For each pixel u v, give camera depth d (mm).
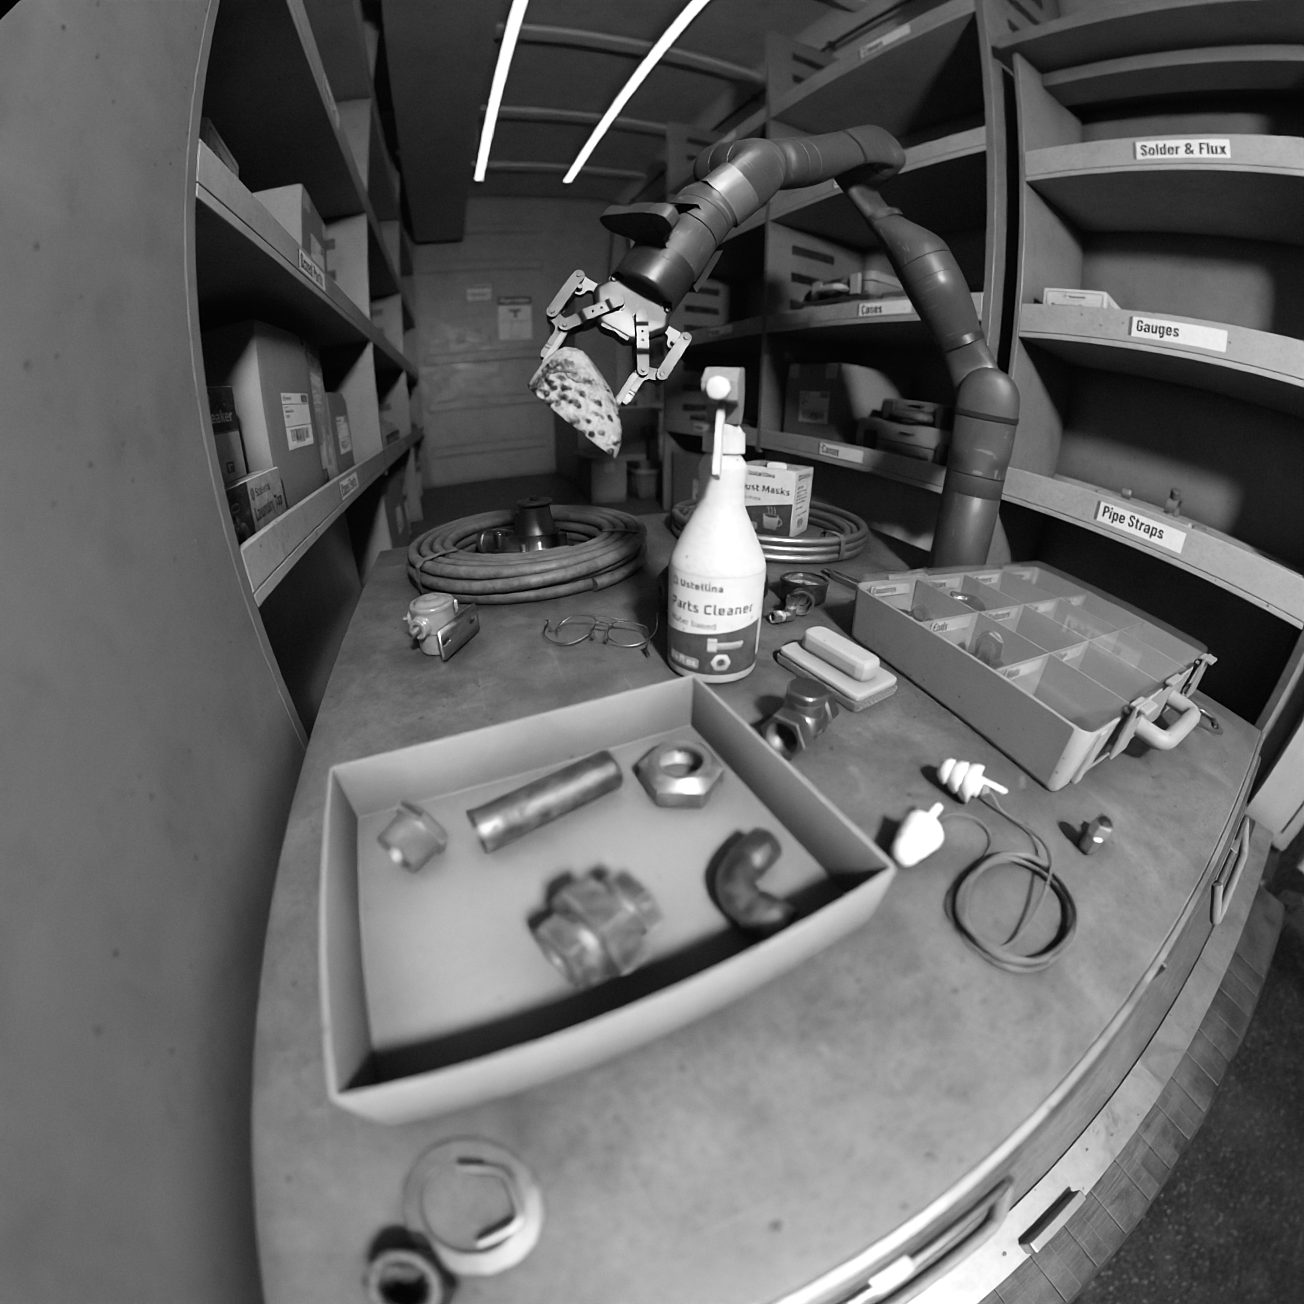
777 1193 129
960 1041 177
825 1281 94
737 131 971
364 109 602
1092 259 547
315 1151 122
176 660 208
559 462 3005
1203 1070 271
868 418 1053
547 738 342
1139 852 257
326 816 239
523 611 601
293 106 317
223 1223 77
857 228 983
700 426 1657
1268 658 462
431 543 717
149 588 185
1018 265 535
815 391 1152
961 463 600
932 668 431
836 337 1132
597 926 195
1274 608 341
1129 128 330
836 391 1081
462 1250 101
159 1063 102
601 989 212
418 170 1240
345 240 780
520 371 2772
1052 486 629
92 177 68
